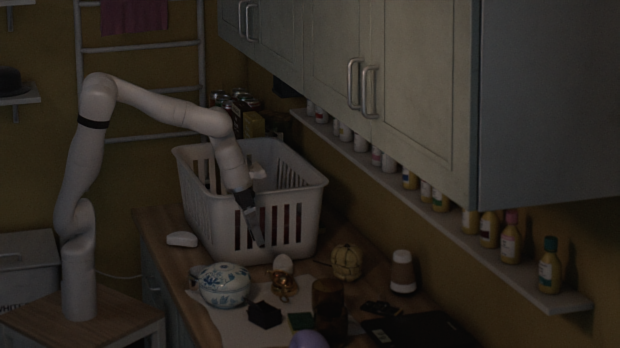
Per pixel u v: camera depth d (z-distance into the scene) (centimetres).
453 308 245.1
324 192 328.8
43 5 387.7
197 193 289.6
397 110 192.5
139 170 405.7
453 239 222.0
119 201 405.9
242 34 285.6
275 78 345.9
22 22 386.9
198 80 405.4
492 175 167.6
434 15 175.0
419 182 255.9
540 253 205.9
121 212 406.8
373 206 289.6
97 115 254.3
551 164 169.7
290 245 279.6
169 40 400.3
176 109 256.9
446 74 172.1
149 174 406.9
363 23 205.9
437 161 177.0
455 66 168.8
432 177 179.8
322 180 281.4
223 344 236.1
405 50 187.3
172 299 267.3
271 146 320.3
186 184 303.4
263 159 321.3
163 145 406.3
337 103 223.2
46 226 401.0
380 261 278.9
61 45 391.5
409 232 266.9
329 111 228.4
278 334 240.1
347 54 215.5
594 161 171.4
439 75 174.6
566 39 166.7
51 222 401.2
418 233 261.6
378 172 264.4
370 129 206.1
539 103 167.5
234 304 250.7
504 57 164.8
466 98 165.8
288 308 253.0
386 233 281.8
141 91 259.2
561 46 166.7
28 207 398.3
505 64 165.0
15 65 388.8
